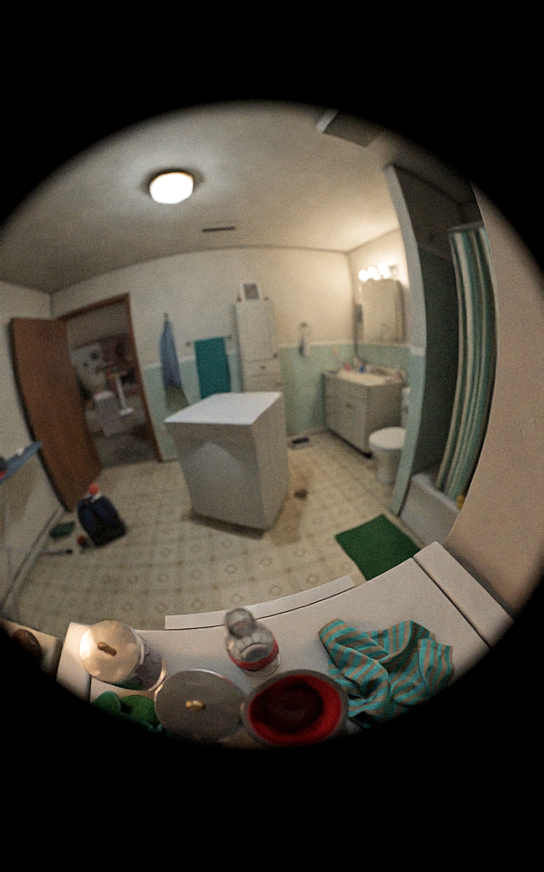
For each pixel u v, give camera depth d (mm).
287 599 277
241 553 1372
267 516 1477
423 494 1189
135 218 1082
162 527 1641
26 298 1292
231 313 2339
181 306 2197
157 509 1860
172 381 2217
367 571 1074
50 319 1624
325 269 2348
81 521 1278
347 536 1373
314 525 1536
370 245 1863
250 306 2073
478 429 818
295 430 2974
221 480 1443
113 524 1413
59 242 928
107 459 2922
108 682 90
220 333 2390
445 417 1203
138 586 1097
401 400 2094
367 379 2434
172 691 99
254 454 1267
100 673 96
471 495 266
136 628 812
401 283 1689
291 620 242
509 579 150
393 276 1752
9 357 1181
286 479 1907
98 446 3447
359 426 2232
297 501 1819
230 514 1546
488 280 547
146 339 2230
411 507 1306
